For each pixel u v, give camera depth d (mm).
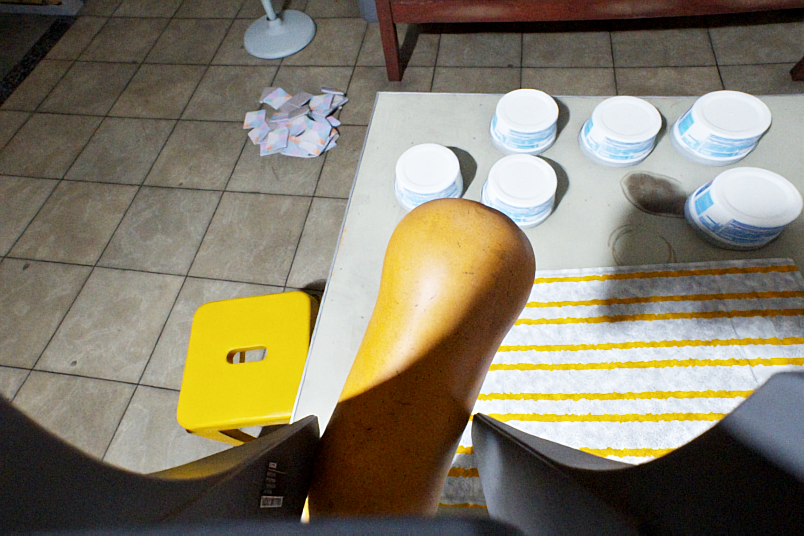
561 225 520
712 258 477
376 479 111
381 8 1488
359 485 111
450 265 120
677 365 421
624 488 51
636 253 490
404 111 652
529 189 498
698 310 446
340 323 490
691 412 399
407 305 123
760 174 470
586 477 61
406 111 651
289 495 100
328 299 507
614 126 530
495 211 132
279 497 92
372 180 591
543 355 441
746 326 432
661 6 1355
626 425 400
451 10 1466
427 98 660
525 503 84
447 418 120
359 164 608
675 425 395
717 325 436
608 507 54
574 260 495
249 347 801
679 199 518
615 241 501
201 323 832
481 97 648
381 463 112
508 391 428
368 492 110
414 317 122
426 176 525
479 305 121
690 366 419
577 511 62
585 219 521
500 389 429
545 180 501
